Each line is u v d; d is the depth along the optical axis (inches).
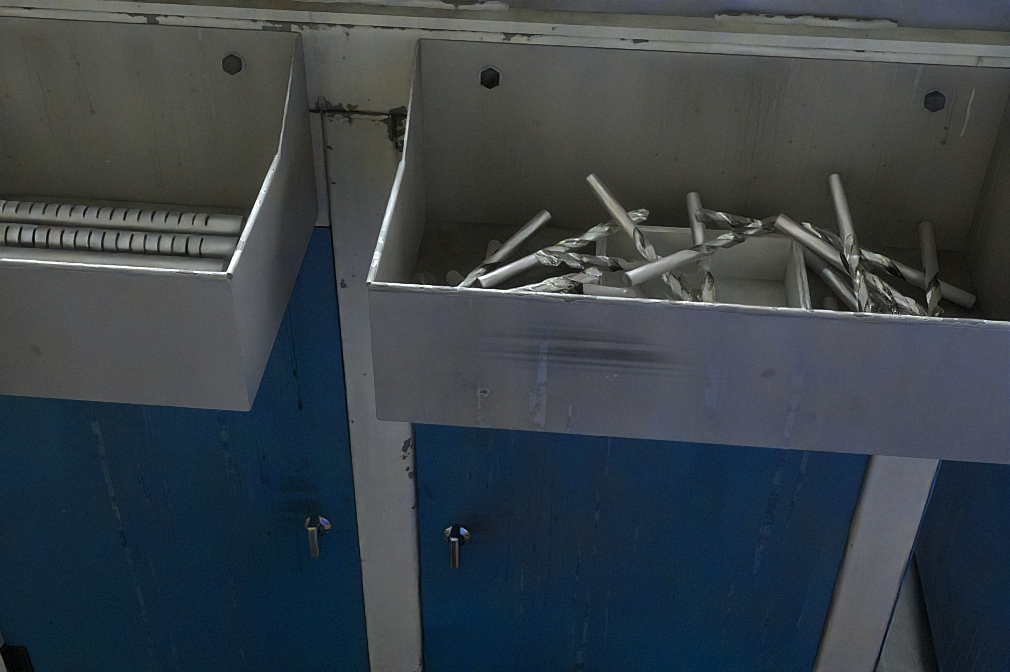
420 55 35.25
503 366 30.72
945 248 37.78
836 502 45.31
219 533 49.21
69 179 38.95
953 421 30.60
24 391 32.59
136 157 38.25
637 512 46.53
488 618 51.00
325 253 40.39
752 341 29.60
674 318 29.36
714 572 48.20
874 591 47.55
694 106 35.60
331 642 52.86
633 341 29.91
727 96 35.31
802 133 35.84
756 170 36.71
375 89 36.23
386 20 34.88
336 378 43.66
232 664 54.36
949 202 36.81
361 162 37.78
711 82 35.09
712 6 34.66
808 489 45.06
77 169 38.70
